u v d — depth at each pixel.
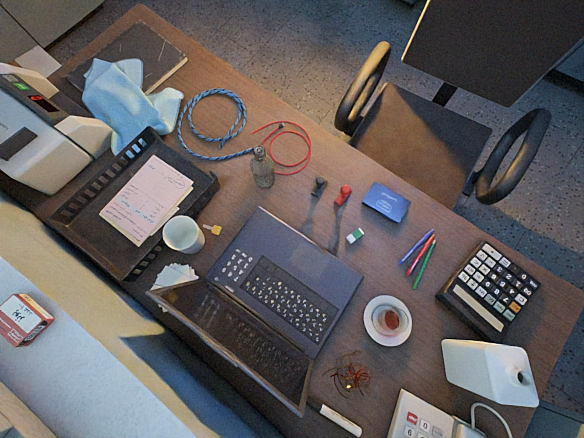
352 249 0.844
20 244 0.636
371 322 0.776
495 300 0.785
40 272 0.581
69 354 0.493
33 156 0.787
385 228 0.861
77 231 0.858
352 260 0.835
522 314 0.796
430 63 1.178
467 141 1.257
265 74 1.933
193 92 0.995
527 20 0.952
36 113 0.829
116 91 0.956
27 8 1.738
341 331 0.783
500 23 0.986
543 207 1.671
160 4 2.089
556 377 1.441
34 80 0.909
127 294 0.809
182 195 0.885
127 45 1.024
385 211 0.859
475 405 0.723
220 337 0.571
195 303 0.636
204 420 0.518
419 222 0.866
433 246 0.840
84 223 0.864
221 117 0.968
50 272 0.609
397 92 1.328
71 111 0.952
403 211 0.858
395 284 0.816
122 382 0.481
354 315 0.794
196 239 0.753
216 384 0.696
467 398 0.742
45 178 0.835
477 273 0.801
